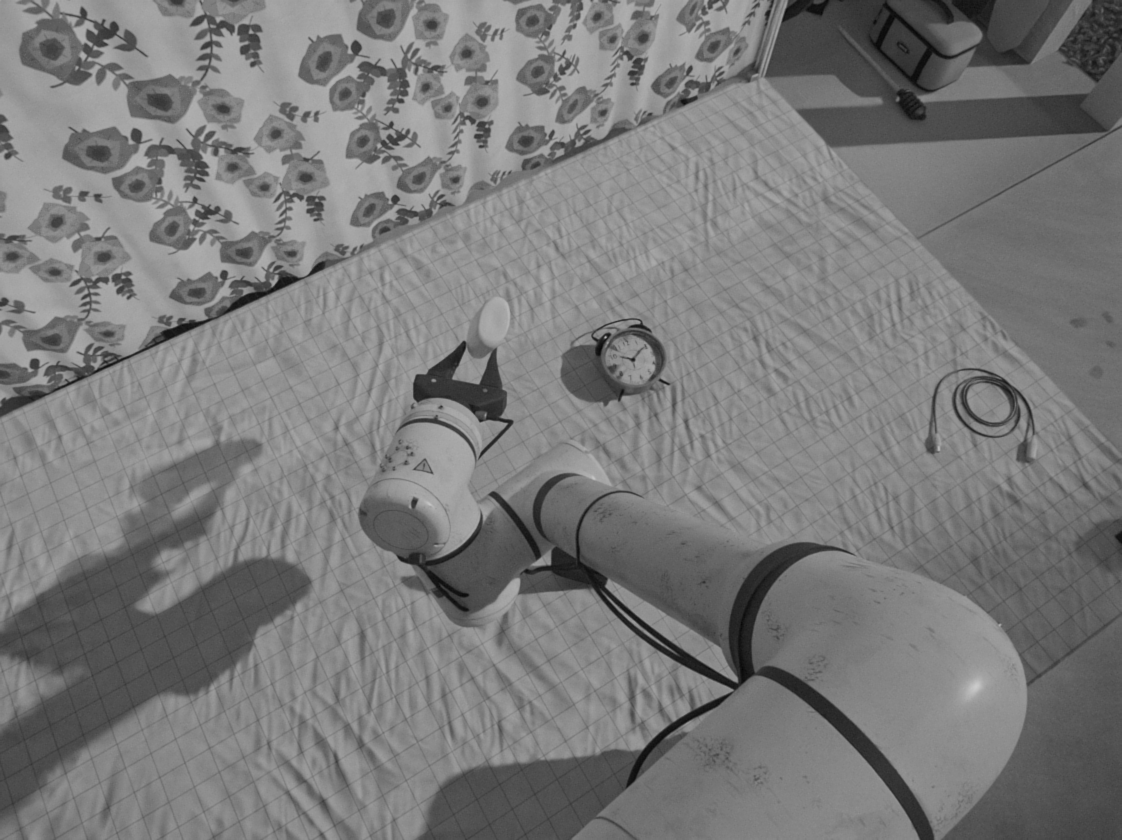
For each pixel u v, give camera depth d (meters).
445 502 0.835
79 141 1.106
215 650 1.270
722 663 1.281
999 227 2.617
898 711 0.394
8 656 1.259
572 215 1.643
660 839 0.379
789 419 1.463
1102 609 1.332
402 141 1.422
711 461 1.425
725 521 1.379
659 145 1.726
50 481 1.379
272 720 1.229
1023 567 1.358
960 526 1.386
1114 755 1.955
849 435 1.452
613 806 0.417
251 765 1.202
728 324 1.544
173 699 1.238
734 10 1.627
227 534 1.348
